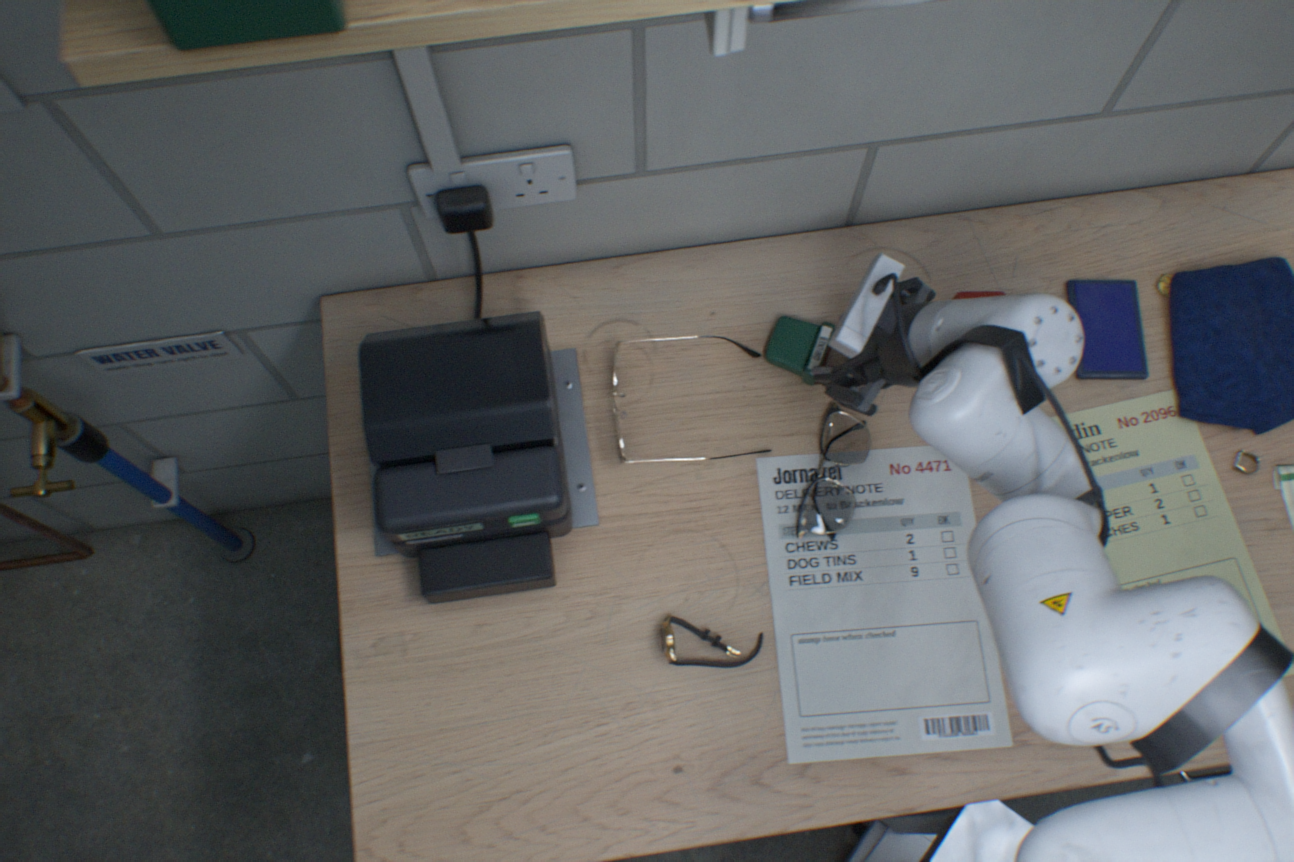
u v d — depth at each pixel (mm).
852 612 1159
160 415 1524
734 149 1115
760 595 1166
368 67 923
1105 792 1812
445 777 1112
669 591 1167
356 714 1131
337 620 1899
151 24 509
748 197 1206
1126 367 1226
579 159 1093
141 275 1178
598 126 1046
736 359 1245
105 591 1915
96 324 1263
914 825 1432
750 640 1152
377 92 955
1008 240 1288
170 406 1501
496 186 1096
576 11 522
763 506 1193
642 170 1127
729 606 1162
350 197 1098
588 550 1181
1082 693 677
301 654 1882
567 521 1130
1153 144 1223
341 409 1229
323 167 1045
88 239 1101
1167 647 670
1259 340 1210
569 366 1238
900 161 1181
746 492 1199
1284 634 1152
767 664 1144
